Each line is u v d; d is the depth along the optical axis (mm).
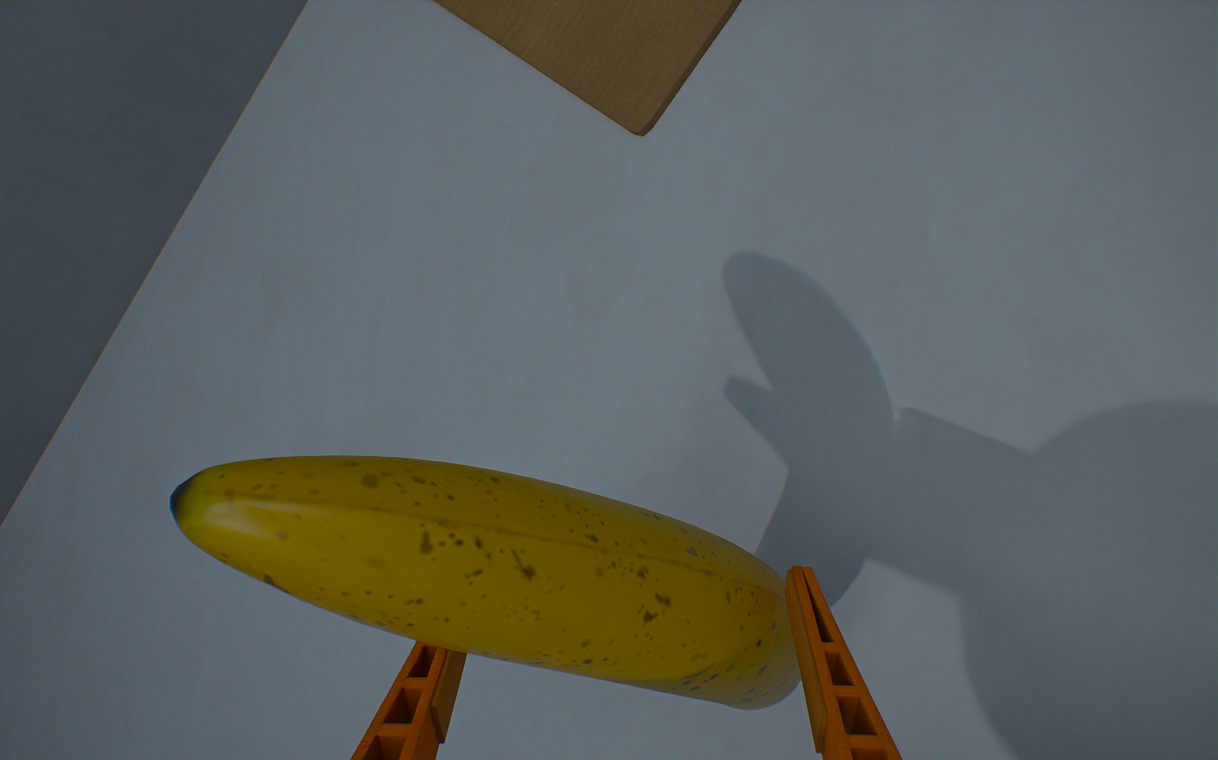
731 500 259
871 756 117
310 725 354
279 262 442
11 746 514
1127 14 219
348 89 436
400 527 114
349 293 399
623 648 130
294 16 601
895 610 224
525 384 320
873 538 231
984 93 238
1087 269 213
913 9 256
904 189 246
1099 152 217
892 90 254
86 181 585
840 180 259
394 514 114
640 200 305
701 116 296
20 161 550
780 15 284
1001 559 211
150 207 626
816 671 130
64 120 551
